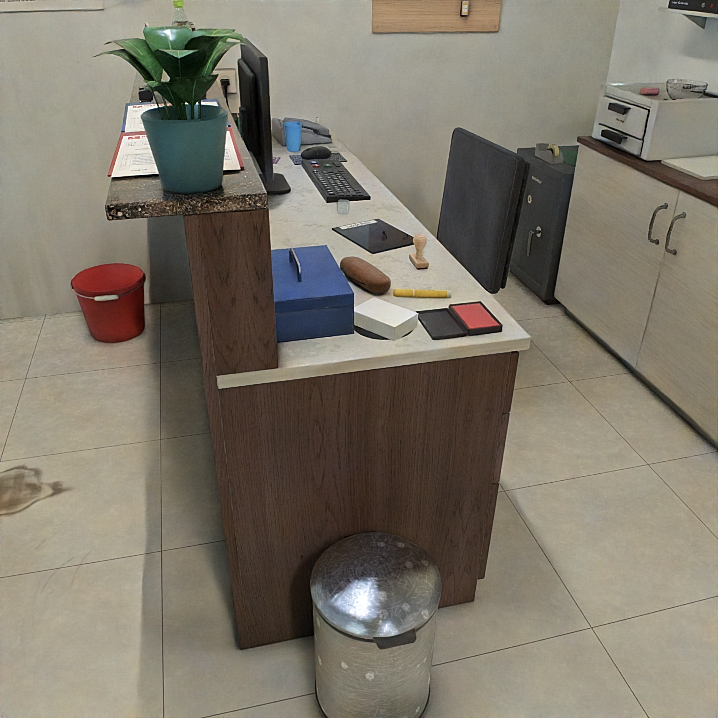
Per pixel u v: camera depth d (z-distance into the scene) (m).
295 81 2.750
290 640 1.566
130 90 2.611
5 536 1.832
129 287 2.656
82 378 2.526
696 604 1.659
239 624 1.495
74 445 2.180
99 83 2.571
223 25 2.579
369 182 2.165
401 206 1.960
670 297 2.247
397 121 2.939
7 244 2.782
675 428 2.292
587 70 3.036
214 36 0.920
